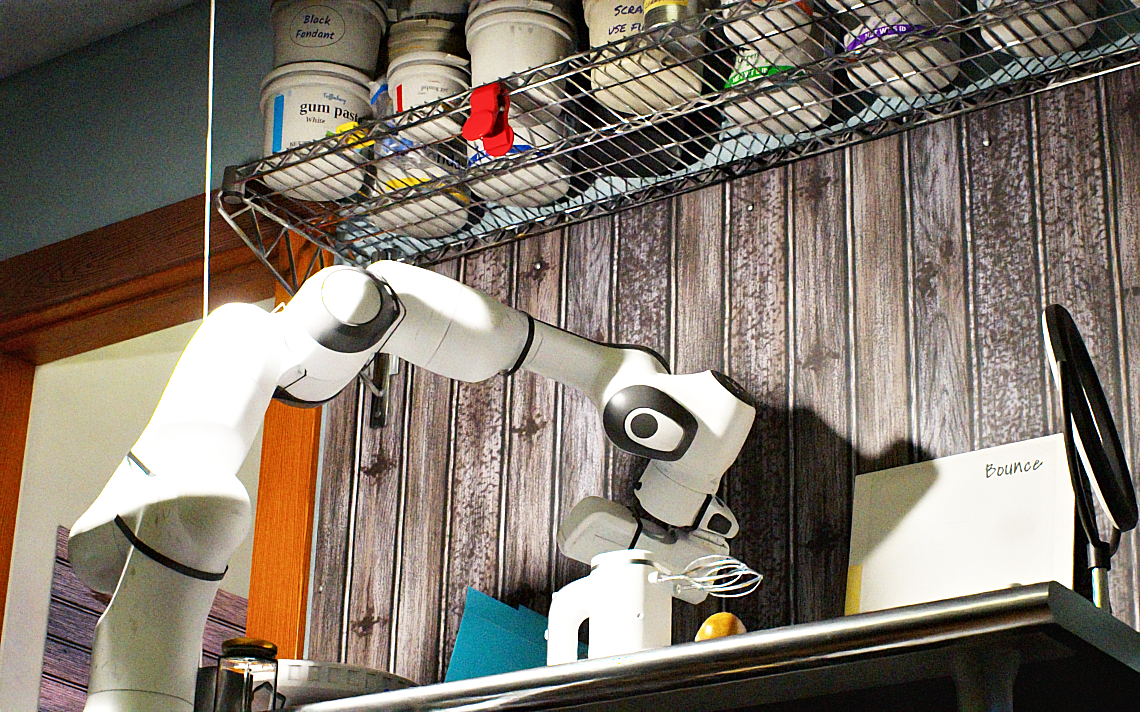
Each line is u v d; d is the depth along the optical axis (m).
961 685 2.188
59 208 4.186
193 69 4.103
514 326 2.795
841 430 3.045
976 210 3.046
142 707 2.386
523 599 3.248
